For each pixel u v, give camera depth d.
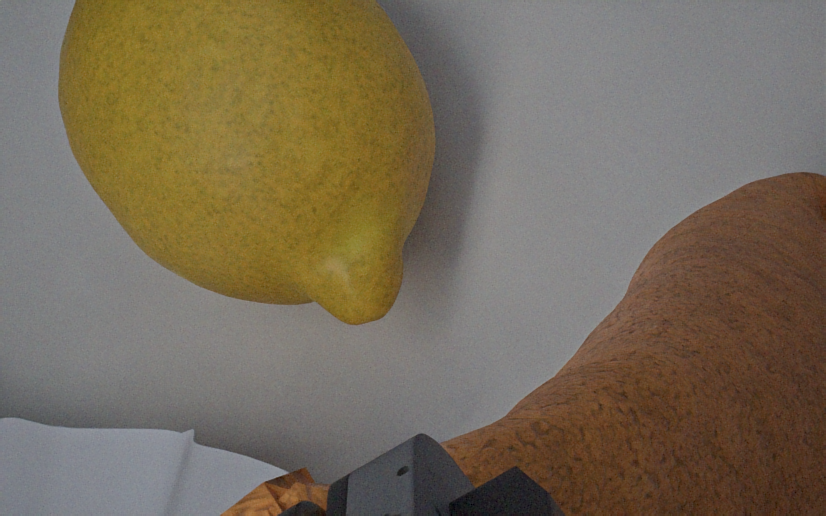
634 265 0.394
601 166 0.403
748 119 0.392
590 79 0.409
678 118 0.398
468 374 0.403
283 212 0.366
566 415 0.155
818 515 0.195
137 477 0.399
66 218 0.457
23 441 0.412
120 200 0.381
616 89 0.406
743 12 0.399
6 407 0.450
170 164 0.367
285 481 0.138
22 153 0.468
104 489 0.402
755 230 0.288
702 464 0.170
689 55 0.401
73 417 0.441
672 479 0.164
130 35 0.374
